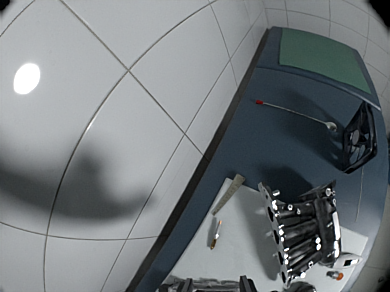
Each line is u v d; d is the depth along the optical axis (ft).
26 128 0.310
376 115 0.614
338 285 0.345
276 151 1.112
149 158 0.935
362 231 0.454
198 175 1.594
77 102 0.471
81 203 0.614
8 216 0.240
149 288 1.030
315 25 1.320
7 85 0.173
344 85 0.937
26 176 0.342
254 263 0.830
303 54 1.322
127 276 1.139
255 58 1.928
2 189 0.225
